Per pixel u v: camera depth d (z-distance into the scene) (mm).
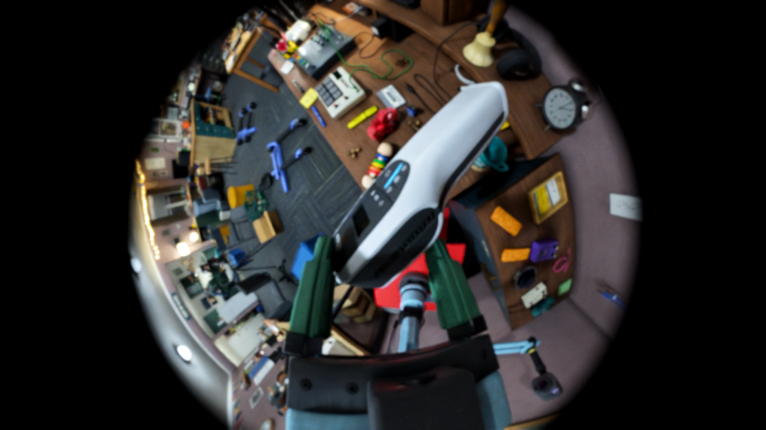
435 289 97
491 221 341
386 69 301
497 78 150
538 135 168
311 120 1102
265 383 818
